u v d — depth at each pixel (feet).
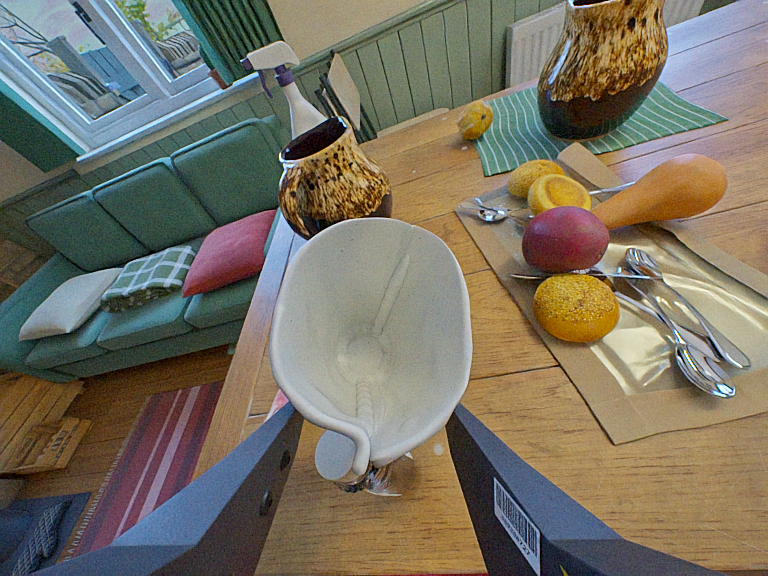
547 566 0.177
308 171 1.121
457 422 0.305
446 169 1.775
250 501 0.225
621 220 0.995
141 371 5.385
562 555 0.165
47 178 4.982
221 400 1.202
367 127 4.587
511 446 0.772
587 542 0.173
